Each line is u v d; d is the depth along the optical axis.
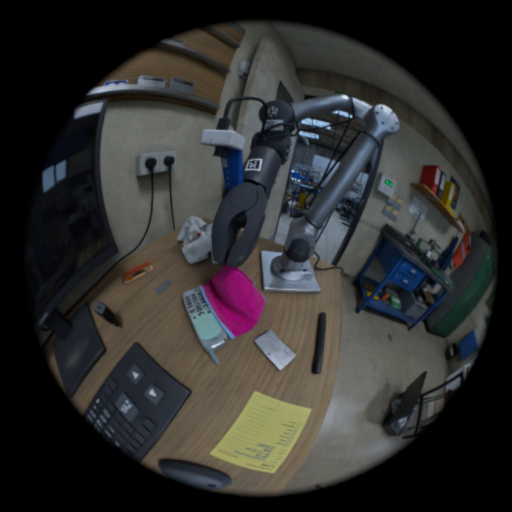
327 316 0.285
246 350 0.206
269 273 0.355
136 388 0.082
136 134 0.184
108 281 0.222
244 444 0.065
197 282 0.307
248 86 0.307
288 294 0.326
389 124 0.086
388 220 1.076
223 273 0.221
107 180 0.184
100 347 0.094
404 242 0.846
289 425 0.098
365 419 0.296
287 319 0.270
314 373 0.174
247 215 0.183
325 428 0.338
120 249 0.319
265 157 0.192
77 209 0.070
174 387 0.114
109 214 0.239
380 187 0.897
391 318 1.143
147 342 0.164
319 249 2.179
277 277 0.348
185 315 0.234
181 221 0.572
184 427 0.068
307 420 0.103
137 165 0.248
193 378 0.145
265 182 0.199
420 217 0.804
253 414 0.114
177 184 0.459
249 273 0.363
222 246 0.188
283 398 0.140
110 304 0.182
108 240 0.157
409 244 0.820
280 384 0.161
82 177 0.056
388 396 0.389
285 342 0.227
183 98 0.202
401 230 1.029
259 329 0.243
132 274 0.249
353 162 0.178
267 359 0.197
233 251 0.189
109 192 0.209
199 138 0.418
